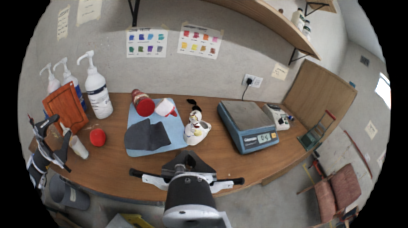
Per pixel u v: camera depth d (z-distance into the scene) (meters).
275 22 0.338
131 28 0.352
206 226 0.067
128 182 0.205
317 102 0.554
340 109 0.350
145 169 0.255
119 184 0.189
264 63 0.629
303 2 0.309
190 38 0.463
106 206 0.456
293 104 0.795
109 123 0.337
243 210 0.763
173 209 0.063
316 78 0.548
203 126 0.397
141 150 0.296
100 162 0.209
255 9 0.296
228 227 0.054
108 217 0.375
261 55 0.589
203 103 0.605
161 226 0.525
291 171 1.197
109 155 0.242
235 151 0.380
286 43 0.547
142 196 0.190
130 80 0.518
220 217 0.068
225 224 0.058
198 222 0.068
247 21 0.442
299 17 0.291
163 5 0.327
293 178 1.087
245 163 0.341
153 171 0.258
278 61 0.634
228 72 0.628
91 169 0.176
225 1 0.308
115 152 0.259
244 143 0.368
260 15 0.338
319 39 0.519
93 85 0.254
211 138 0.412
